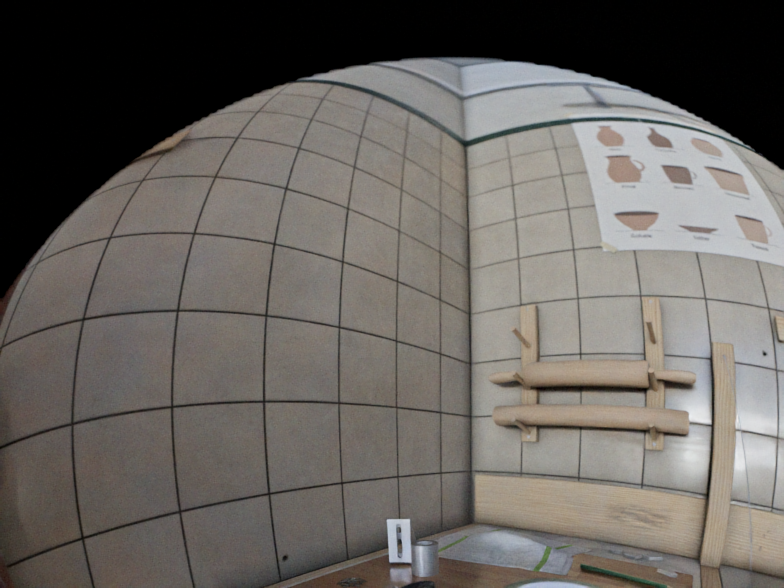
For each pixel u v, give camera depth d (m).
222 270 0.330
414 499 0.820
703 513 0.641
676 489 0.685
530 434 0.824
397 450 0.744
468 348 0.847
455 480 0.930
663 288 0.527
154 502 0.382
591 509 0.791
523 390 0.795
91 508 0.306
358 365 0.601
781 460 0.517
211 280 0.325
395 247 0.559
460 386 0.859
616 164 0.386
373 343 0.611
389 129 0.350
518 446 0.874
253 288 0.385
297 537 0.596
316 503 0.612
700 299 0.490
